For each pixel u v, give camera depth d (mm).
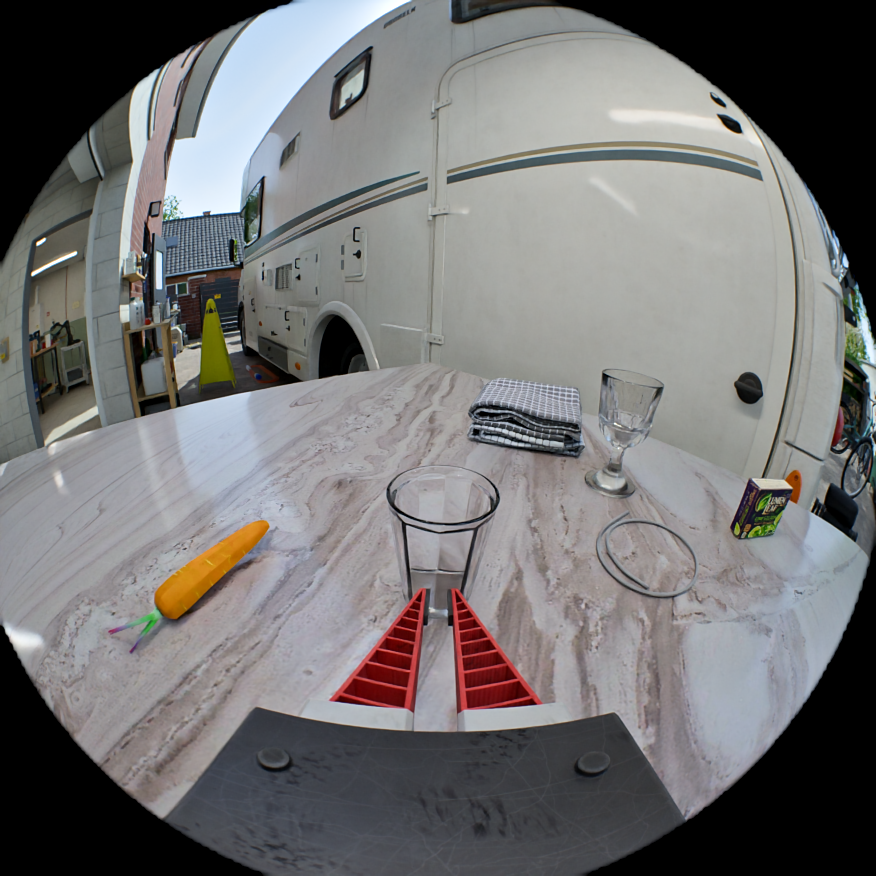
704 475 475
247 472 455
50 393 3845
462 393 808
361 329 1621
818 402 349
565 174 679
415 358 1324
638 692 181
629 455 539
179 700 159
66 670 124
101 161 954
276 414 659
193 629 221
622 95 443
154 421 618
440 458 514
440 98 867
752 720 110
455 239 1040
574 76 501
